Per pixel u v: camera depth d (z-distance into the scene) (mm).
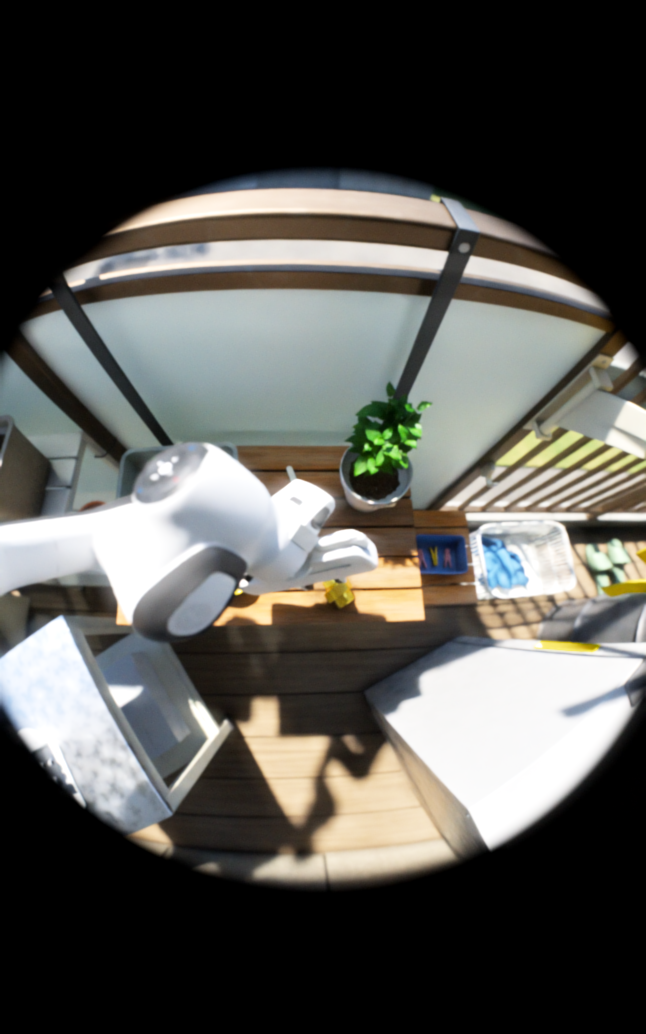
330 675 1213
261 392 571
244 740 1131
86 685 577
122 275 339
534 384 546
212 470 243
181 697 968
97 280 337
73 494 573
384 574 586
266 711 1165
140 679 885
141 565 247
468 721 616
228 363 499
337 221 274
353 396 588
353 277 355
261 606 559
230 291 376
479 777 437
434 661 1109
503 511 1240
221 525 259
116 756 543
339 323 432
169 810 523
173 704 955
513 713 555
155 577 248
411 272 357
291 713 1167
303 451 648
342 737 1151
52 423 609
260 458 639
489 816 377
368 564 403
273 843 1026
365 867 920
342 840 1040
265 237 289
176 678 983
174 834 1009
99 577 1115
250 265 347
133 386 487
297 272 348
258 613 556
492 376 532
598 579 1350
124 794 522
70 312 332
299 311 412
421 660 1199
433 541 958
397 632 1270
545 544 1311
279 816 1064
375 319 426
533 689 594
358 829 1055
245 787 1082
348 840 1041
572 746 407
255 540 292
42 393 518
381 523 613
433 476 937
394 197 284
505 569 1282
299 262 351
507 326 427
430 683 930
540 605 1326
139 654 958
